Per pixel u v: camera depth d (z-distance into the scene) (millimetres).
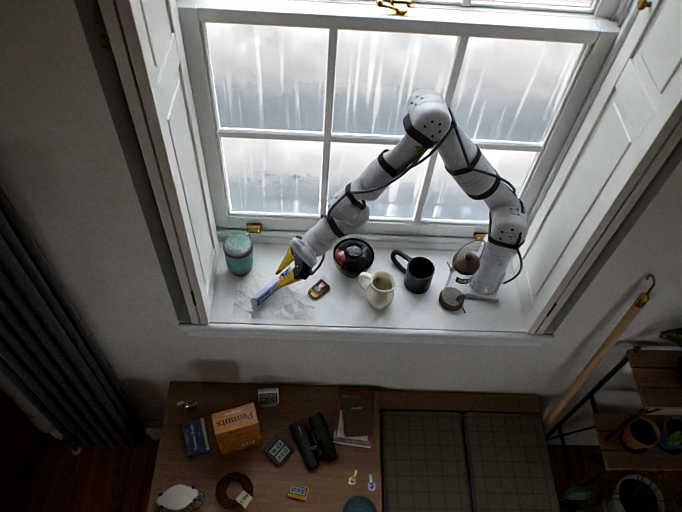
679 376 1689
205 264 1590
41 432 2367
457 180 1424
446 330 1712
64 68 980
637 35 1161
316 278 1784
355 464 1879
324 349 1815
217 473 1837
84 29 926
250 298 1728
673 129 1076
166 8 1103
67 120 1072
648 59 1124
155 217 1390
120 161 1157
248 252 1679
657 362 1718
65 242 1372
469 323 1724
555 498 1850
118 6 876
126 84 991
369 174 1390
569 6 1305
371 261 1740
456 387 2049
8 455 2106
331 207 1444
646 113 1122
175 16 1146
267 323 1684
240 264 1701
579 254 1387
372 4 1271
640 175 1168
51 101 1036
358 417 1941
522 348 1807
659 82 1085
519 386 2042
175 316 1652
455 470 1883
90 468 2319
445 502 1823
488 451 1926
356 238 1783
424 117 1258
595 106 1329
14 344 1507
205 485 1813
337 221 1524
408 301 1756
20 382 1717
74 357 1566
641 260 1427
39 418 2279
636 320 1666
